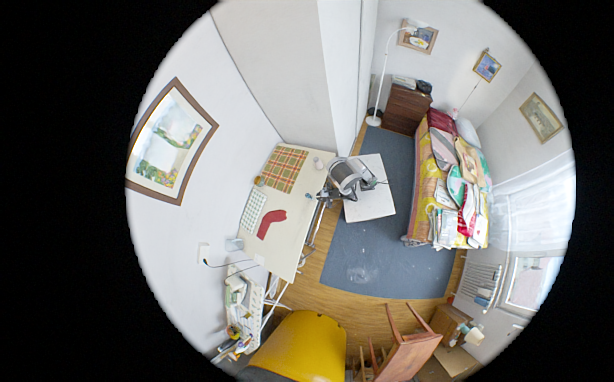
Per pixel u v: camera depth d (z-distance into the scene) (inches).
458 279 40.12
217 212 18.18
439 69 34.61
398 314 36.82
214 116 12.16
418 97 45.67
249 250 23.68
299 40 8.35
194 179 11.28
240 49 6.96
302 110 23.27
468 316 17.56
